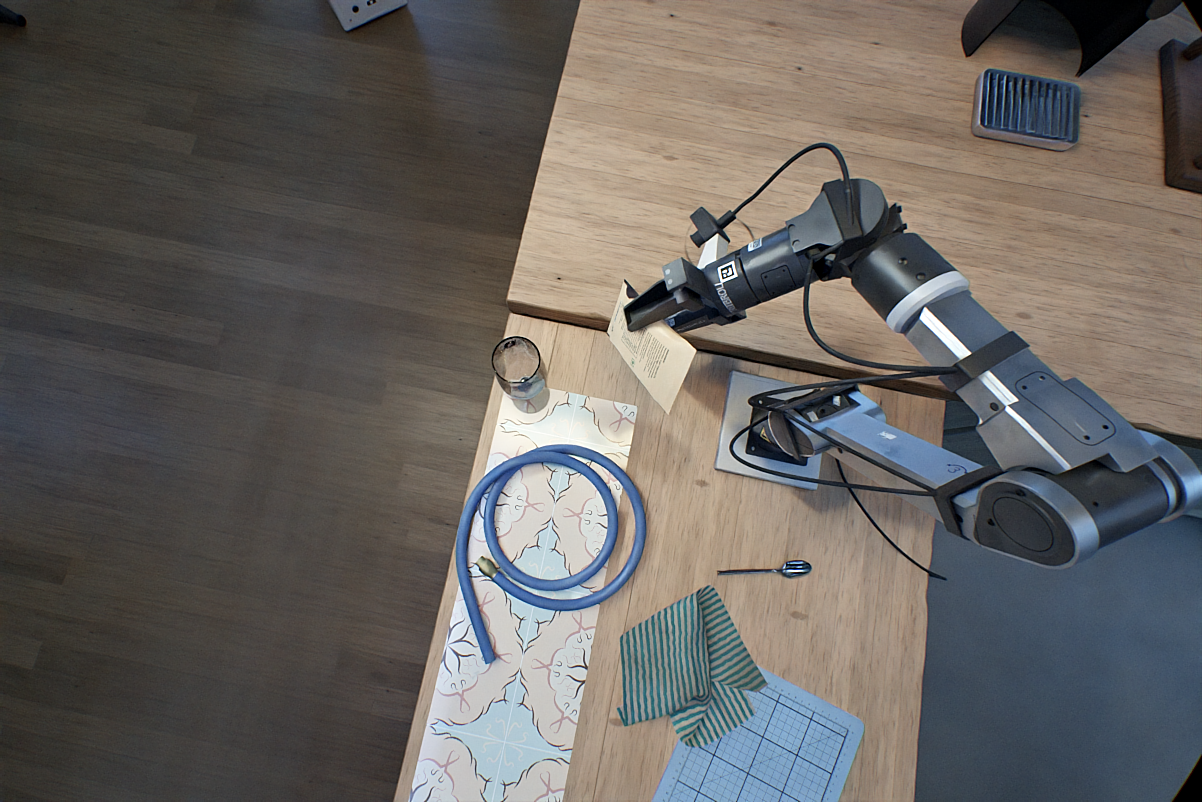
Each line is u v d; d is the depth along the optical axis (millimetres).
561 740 661
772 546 709
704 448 732
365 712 1458
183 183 1747
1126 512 292
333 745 1442
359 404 1616
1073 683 1488
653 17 802
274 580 1520
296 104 1805
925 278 361
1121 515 292
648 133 765
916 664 683
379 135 1786
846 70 788
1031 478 310
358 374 1634
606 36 795
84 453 1581
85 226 1715
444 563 1534
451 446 1596
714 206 745
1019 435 317
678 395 746
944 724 1466
